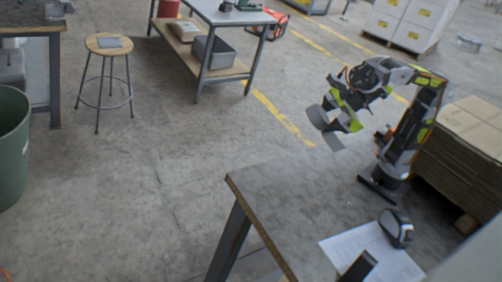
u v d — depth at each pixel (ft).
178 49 10.145
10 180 4.943
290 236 2.696
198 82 8.660
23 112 5.491
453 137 3.143
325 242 2.682
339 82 2.615
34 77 7.721
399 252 2.669
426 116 2.883
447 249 2.744
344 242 2.704
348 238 2.746
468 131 3.208
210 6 8.790
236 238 3.384
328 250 2.615
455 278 0.819
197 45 9.789
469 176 3.012
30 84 7.434
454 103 3.760
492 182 2.836
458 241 2.836
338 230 2.812
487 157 2.871
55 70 6.518
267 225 2.768
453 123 3.315
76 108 7.899
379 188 3.298
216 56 9.061
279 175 3.347
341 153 3.823
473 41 18.390
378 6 16.092
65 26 6.040
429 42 14.953
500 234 0.974
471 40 18.162
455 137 3.119
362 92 2.594
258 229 2.824
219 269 3.725
